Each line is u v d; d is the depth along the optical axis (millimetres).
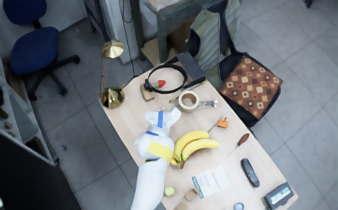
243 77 1570
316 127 1954
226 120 1187
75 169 1867
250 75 1576
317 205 1671
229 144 1137
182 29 1777
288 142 1910
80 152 1925
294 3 2641
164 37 1552
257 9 2564
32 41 1868
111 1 1588
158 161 644
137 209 545
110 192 1791
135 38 2060
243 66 1614
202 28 1252
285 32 2417
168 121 868
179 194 1049
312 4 2656
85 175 1846
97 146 1944
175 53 2069
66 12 2320
